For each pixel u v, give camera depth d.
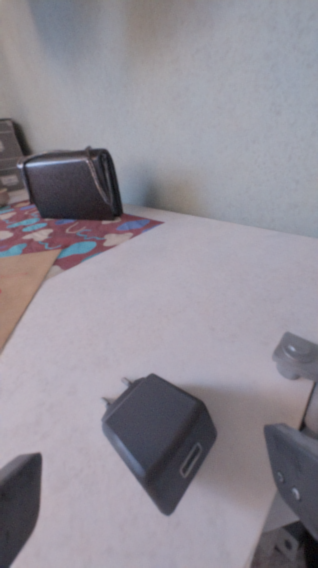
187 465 0.089
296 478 0.060
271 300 0.209
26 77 0.712
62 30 0.507
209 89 0.353
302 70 0.269
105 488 0.107
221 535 0.091
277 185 0.352
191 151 0.429
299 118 0.293
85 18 0.449
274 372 0.148
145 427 0.096
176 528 0.094
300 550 0.412
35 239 0.417
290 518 0.219
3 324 0.216
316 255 0.269
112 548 0.091
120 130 0.535
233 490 0.102
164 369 0.159
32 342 0.194
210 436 0.100
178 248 0.324
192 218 0.430
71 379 0.159
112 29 0.419
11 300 0.250
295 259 0.266
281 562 0.403
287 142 0.315
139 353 0.173
